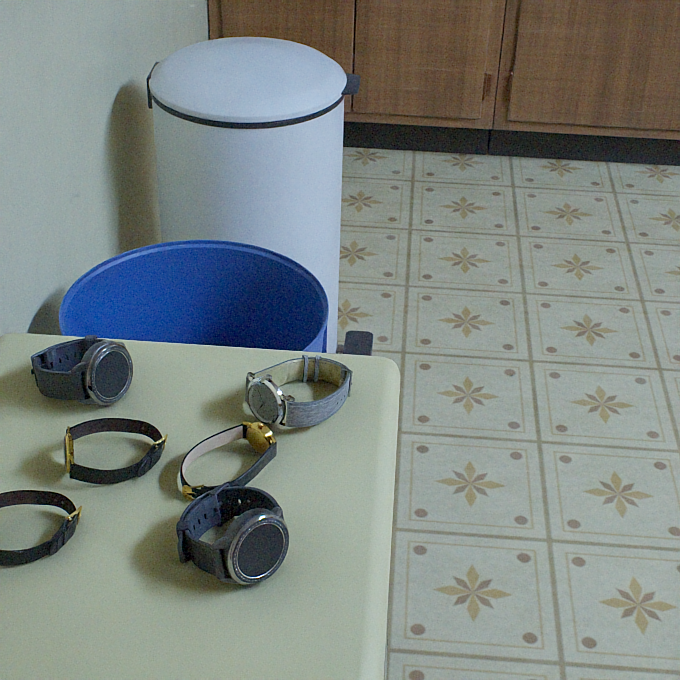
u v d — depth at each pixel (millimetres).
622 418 1963
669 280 2336
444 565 1670
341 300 2243
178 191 1771
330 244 1869
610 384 2041
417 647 1546
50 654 674
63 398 850
